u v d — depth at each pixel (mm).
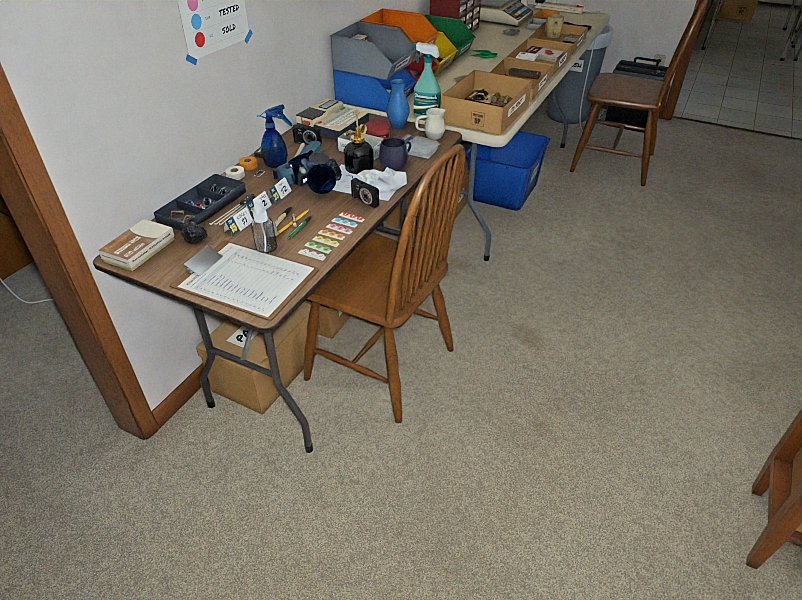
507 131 2241
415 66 2659
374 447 2049
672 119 4097
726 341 2446
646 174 3364
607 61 4057
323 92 2417
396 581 1704
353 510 1870
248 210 1797
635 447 2050
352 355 2383
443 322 2276
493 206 3239
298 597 1670
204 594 1675
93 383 2272
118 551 1771
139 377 1959
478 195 3242
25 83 1346
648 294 2674
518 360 2366
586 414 2160
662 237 3017
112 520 1844
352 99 2410
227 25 1839
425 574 1718
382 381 2280
